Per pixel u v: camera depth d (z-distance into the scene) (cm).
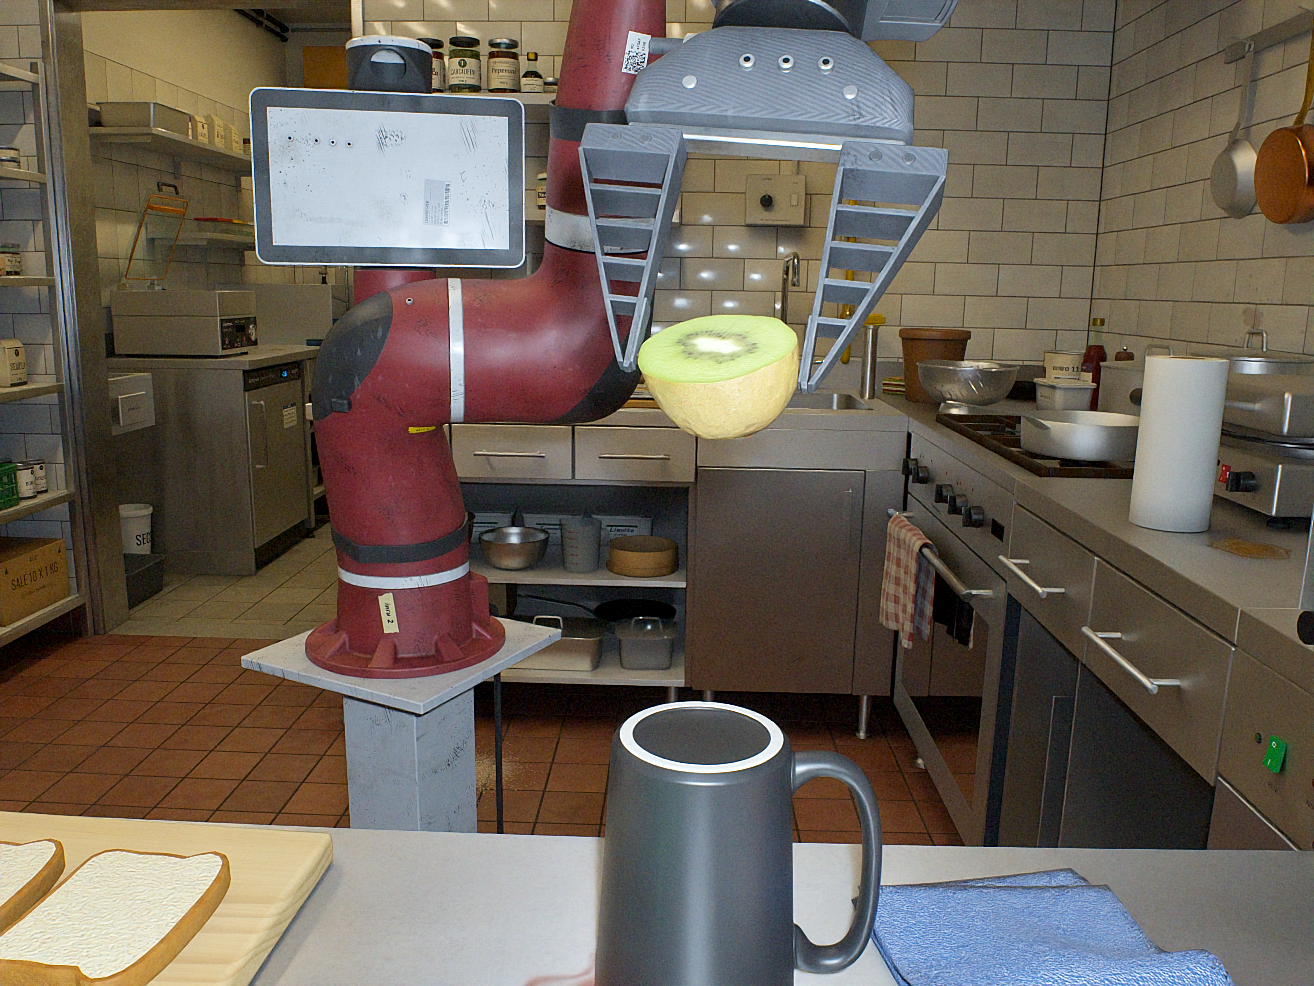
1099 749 159.1
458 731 110.3
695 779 38.8
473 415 93.9
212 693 299.1
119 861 47.9
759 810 39.5
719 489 258.8
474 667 102.0
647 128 38.7
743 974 40.2
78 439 332.4
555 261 91.2
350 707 107.4
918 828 230.6
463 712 110.8
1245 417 141.0
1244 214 226.8
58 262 319.9
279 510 443.7
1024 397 299.6
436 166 97.2
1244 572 113.8
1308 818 88.2
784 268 304.9
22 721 276.2
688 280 318.5
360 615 101.5
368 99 94.7
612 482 262.2
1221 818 102.8
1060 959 42.3
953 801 204.3
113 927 42.9
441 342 89.0
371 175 96.1
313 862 50.9
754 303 319.4
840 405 305.7
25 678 306.4
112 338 409.1
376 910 49.6
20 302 325.4
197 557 419.6
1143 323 279.3
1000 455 196.1
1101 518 140.6
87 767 251.1
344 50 555.5
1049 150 307.7
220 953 43.3
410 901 50.4
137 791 240.0
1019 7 299.7
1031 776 180.1
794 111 37.5
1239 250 230.0
